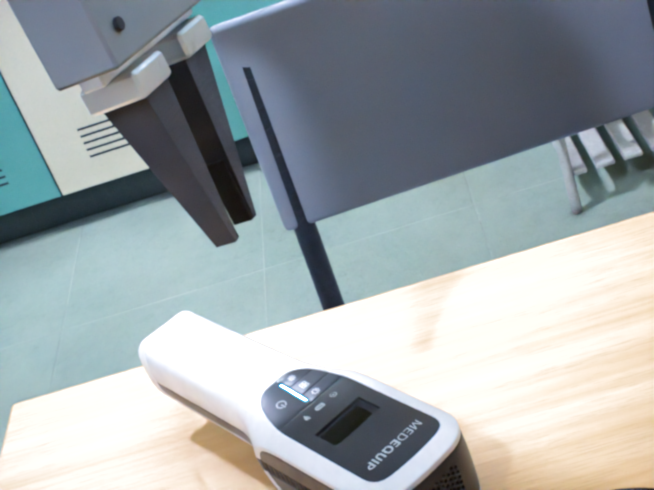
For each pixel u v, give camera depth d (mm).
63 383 2174
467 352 706
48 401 798
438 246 2160
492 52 1058
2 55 2407
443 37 1049
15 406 805
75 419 772
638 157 2194
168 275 2368
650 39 1065
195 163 539
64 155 2528
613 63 1071
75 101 2467
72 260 2538
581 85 1077
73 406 785
